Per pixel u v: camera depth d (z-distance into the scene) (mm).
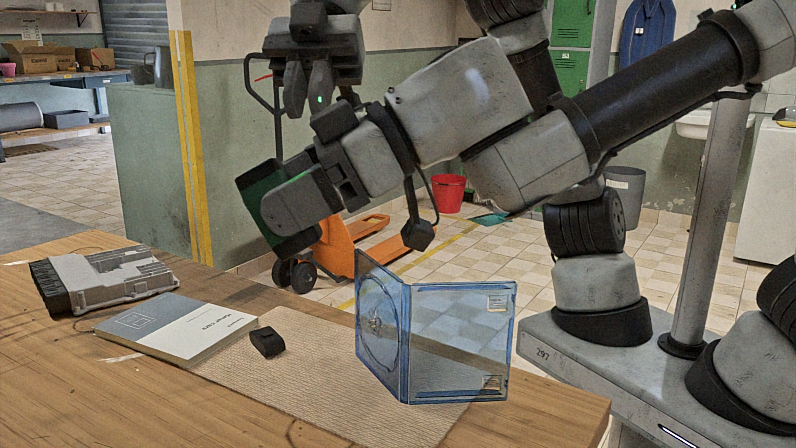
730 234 4057
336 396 784
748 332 872
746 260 3655
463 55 470
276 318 986
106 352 888
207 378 821
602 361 1018
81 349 895
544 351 1108
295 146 3431
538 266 3524
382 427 726
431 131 475
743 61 466
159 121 2947
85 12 6663
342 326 963
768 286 829
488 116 470
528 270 3465
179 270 1178
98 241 1324
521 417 754
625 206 4077
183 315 965
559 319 1126
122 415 748
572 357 1052
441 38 4603
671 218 4239
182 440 705
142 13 6645
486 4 922
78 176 5361
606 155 509
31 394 787
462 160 507
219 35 2834
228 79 2930
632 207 4084
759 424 842
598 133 480
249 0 2947
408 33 4202
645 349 1057
